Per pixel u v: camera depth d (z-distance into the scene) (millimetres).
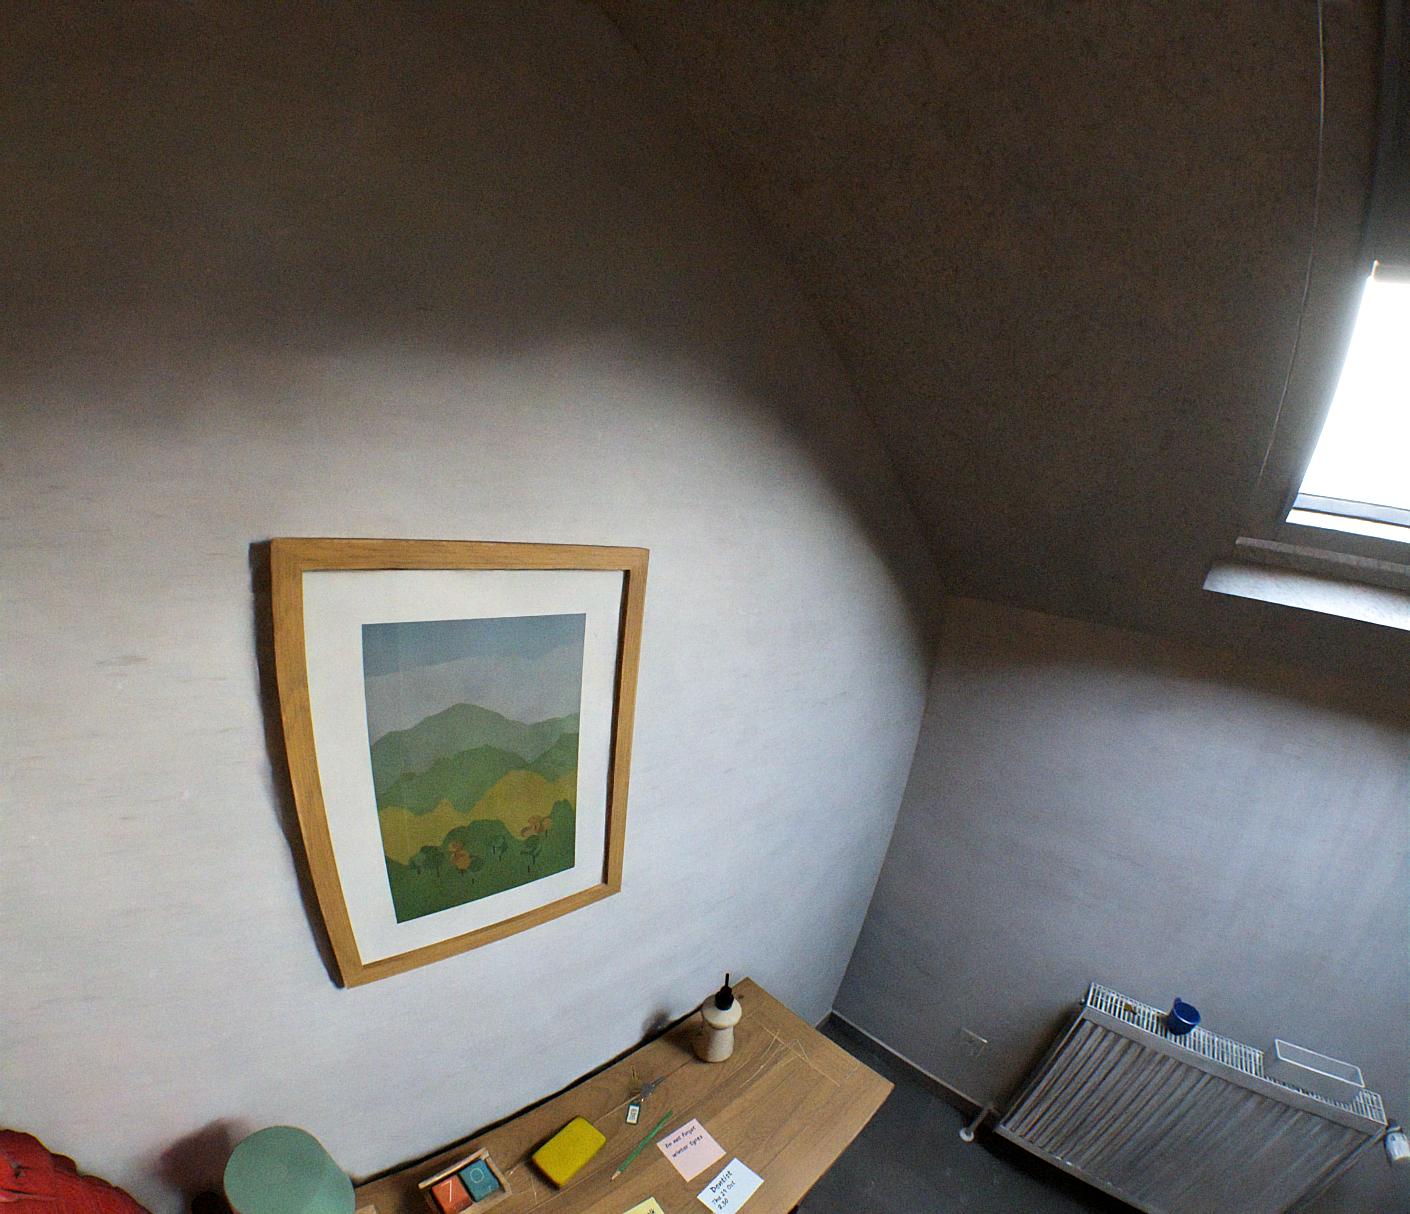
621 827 559
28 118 99
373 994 391
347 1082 371
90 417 196
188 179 192
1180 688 782
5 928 160
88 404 193
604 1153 488
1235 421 391
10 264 130
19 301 142
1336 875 480
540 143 351
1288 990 498
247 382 264
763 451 627
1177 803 769
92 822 220
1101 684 916
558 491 451
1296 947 511
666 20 334
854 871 1181
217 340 242
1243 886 631
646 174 429
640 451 503
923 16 247
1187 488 515
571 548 448
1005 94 275
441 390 361
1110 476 594
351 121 249
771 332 597
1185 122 202
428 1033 439
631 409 485
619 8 332
